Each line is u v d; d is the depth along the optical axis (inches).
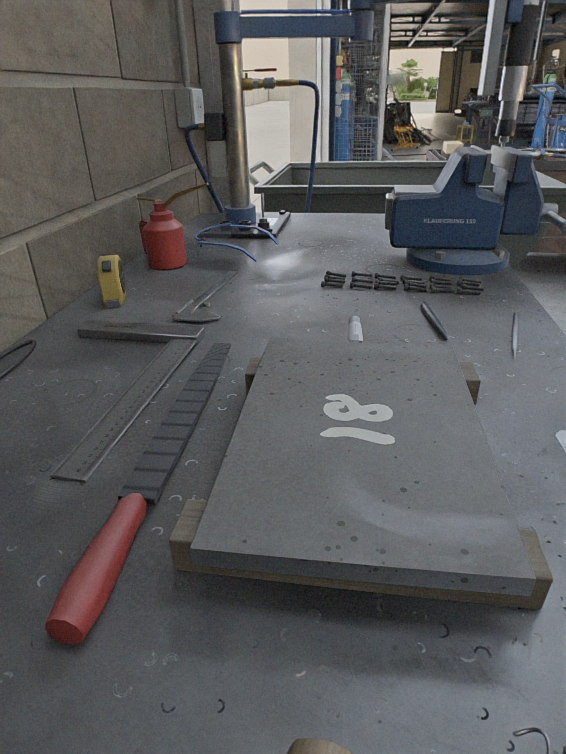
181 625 11.77
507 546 11.36
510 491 15.42
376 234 44.37
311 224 48.53
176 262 36.67
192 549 11.62
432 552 11.29
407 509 12.50
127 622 11.87
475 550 11.30
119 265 30.26
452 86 1430.78
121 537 13.15
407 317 27.68
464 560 11.07
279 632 11.55
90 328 26.42
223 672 10.76
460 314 27.86
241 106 42.85
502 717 9.75
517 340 24.24
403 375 18.46
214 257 39.30
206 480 16.30
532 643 11.09
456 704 10.01
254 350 24.59
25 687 10.53
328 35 41.11
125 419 19.25
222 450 17.67
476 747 9.31
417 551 11.33
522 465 16.47
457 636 11.31
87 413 20.02
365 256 38.37
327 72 169.45
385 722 9.77
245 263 37.61
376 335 25.72
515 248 61.72
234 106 42.49
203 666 10.88
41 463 17.29
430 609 11.95
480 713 9.84
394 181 84.59
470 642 11.17
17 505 15.48
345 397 17.21
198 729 9.75
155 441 17.47
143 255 40.49
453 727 9.63
